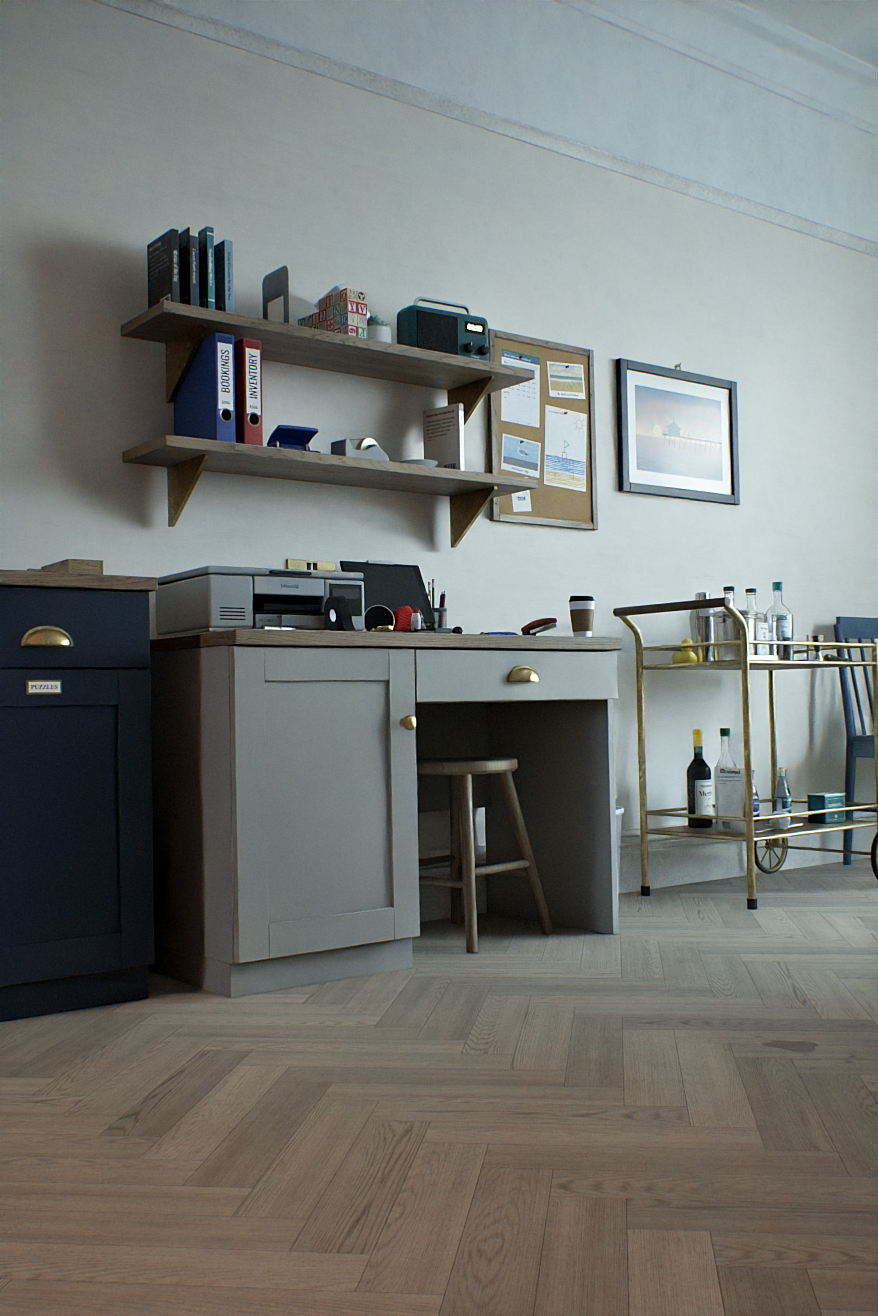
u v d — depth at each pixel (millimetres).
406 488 3529
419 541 3641
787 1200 1521
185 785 2825
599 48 4149
